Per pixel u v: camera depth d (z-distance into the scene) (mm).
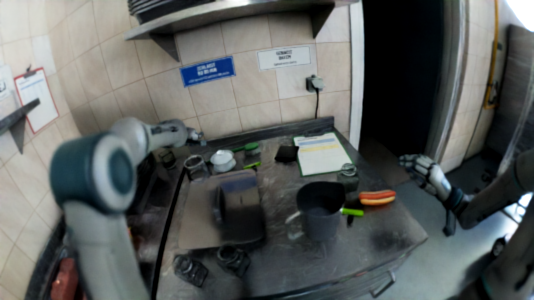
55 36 447
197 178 793
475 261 813
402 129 1870
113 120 814
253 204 589
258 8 558
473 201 293
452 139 1368
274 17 744
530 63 710
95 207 123
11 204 226
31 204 347
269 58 841
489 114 1428
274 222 568
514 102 1078
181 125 477
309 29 798
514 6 633
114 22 566
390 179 1782
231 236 492
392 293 885
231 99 914
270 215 593
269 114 995
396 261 489
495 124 1426
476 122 1348
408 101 1675
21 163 326
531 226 78
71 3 400
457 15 816
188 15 449
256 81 892
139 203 589
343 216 552
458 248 970
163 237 543
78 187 111
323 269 419
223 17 616
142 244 503
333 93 996
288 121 1037
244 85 891
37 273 228
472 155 1744
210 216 559
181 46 729
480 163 1649
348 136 1166
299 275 414
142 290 145
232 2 457
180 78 805
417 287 859
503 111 1268
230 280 413
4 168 218
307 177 727
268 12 683
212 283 405
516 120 1094
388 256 410
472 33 831
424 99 1448
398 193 1608
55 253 379
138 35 443
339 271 406
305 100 990
